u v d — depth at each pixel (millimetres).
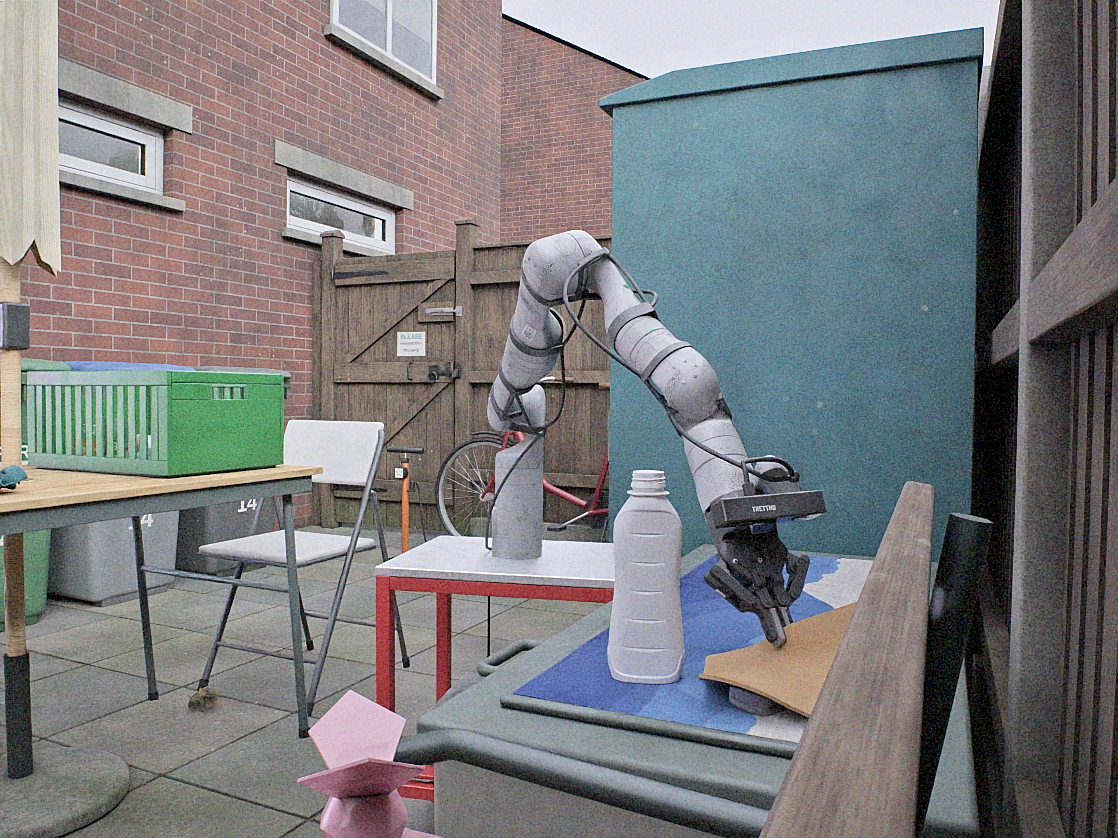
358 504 5496
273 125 5273
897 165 1692
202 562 3984
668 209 1895
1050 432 973
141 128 4477
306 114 5546
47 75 1730
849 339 1740
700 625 1126
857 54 1706
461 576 1462
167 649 2906
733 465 972
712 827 574
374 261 5402
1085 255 592
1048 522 976
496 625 3283
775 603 910
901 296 1695
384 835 392
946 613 510
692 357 1045
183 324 4681
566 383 4880
